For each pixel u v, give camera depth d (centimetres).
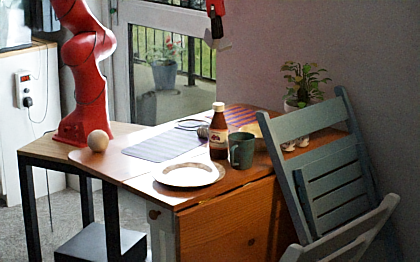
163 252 214.8
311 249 167.5
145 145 238.5
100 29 256.3
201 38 324.2
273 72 272.6
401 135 238.7
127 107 371.1
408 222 243.6
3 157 356.0
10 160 359.3
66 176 389.7
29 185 258.4
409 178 239.9
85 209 298.7
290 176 221.1
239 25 279.6
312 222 220.4
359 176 254.5
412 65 230.1
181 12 327.1
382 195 244.3
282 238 230.1
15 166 362.2
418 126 233.3
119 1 356.3
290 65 266.2
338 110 242.8
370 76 242.6
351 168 238.0
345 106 245.8
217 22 243.6
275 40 268.6
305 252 166.0
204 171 216.7
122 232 286.8
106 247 251.1
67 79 371.5
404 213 244.1
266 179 218.9
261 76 277.2
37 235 265.9
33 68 358.1
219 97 295.6
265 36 271.6
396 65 234.4
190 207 207.3
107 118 262.4
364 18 239.3
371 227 190.6
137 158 228.2
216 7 241.0
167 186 207.9
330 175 230.7
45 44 361.0
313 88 260.9
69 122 260.9
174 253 208.9
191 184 206.2
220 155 226.7
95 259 265.7
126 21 357.3
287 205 220.3
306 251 166.3
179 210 204.5
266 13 268.9
